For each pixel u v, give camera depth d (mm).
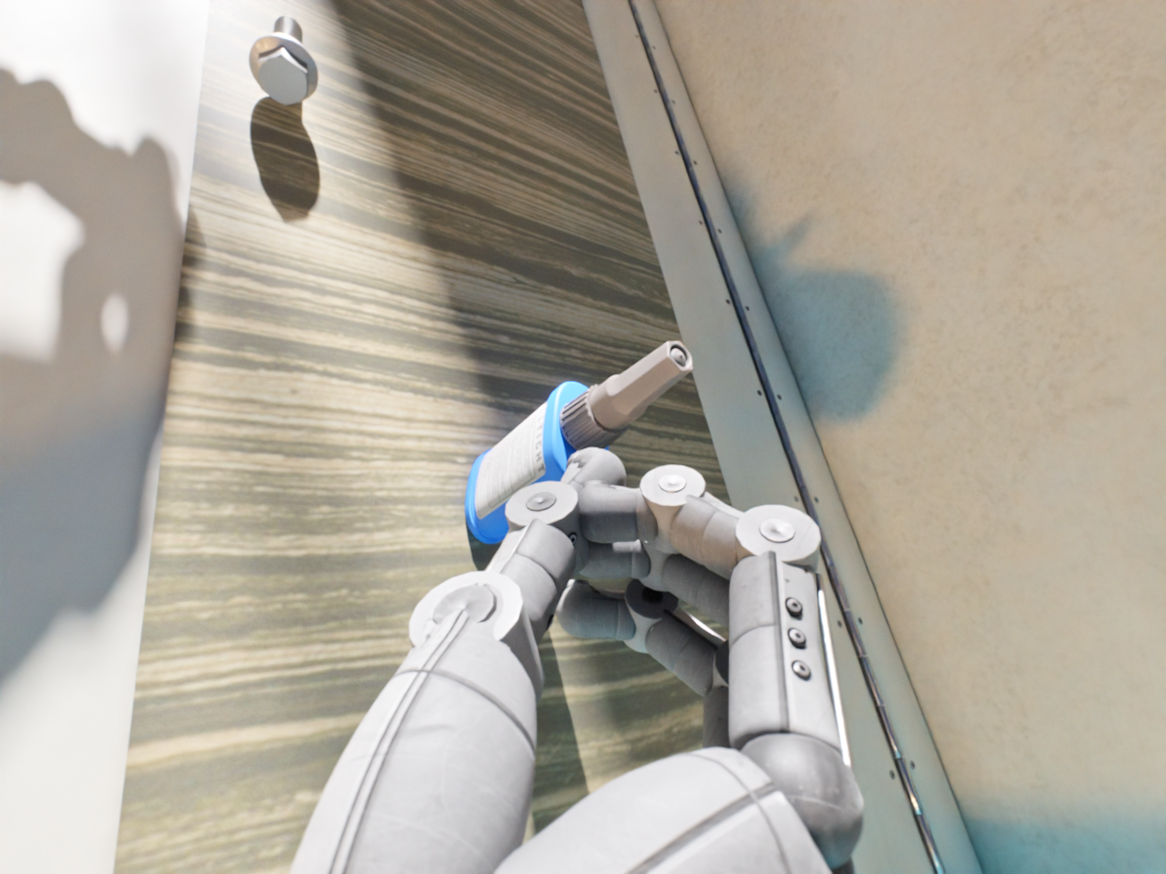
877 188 408
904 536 370
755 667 100
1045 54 337
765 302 466
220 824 150
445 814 77
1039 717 309
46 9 223
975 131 362
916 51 397
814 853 79
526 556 129
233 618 171
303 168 256
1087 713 294
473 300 280
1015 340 334
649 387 165
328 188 259
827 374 423
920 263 380
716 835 76
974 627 336
